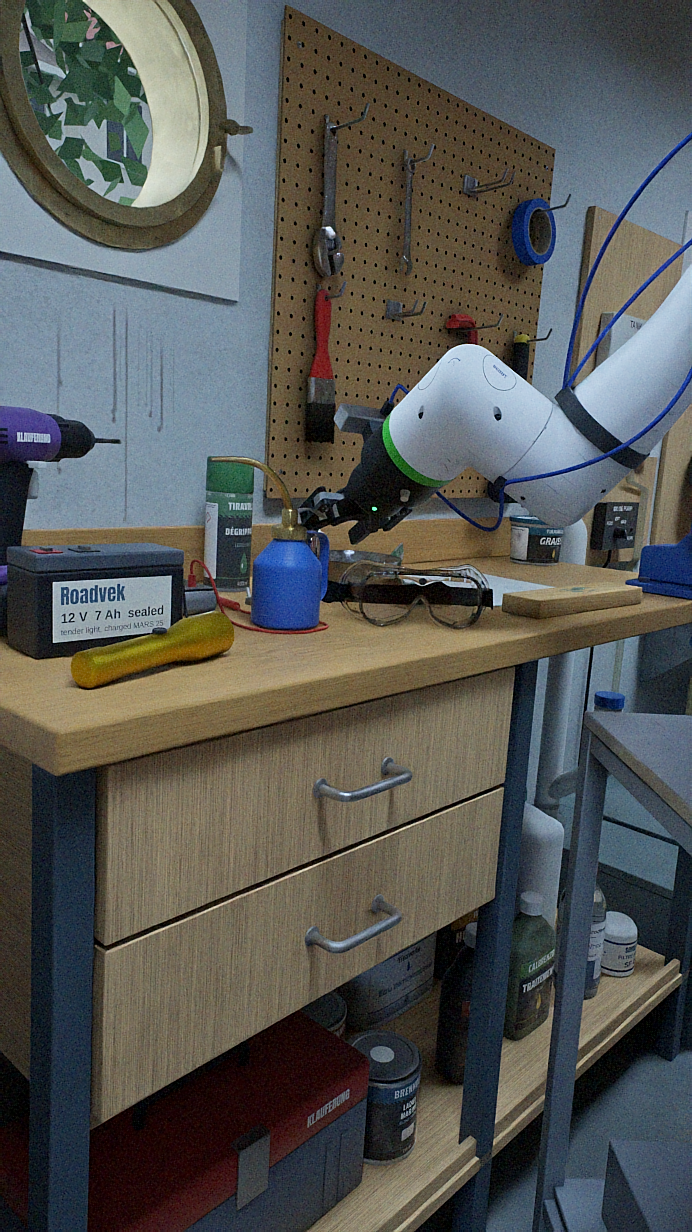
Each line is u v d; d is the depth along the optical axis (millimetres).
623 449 912
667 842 1972
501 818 1138
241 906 795
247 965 813
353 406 1090
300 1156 1058
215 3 1175
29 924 746
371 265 1434
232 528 1208
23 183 1032
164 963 741
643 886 1786
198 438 1275
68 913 676
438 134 1496
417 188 1481
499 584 1416
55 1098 697
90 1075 718
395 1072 1192
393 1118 1185
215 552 1215
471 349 915
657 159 2068
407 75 1422
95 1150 971
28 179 1031
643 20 1925
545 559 1726
